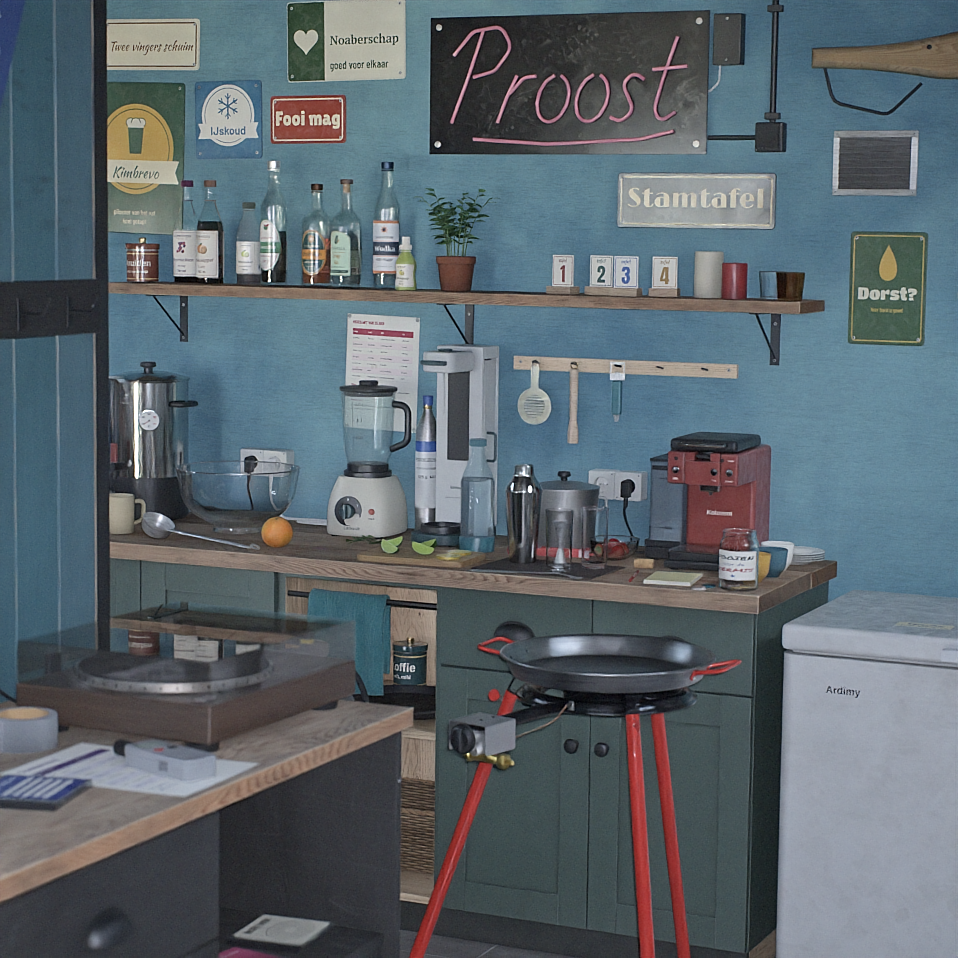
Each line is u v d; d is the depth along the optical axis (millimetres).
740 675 5043
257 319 6121
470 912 5461
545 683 4355
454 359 5620
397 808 3708
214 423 6209
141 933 3007
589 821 5230
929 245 5348
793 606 5275
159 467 5995
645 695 4476
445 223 5704
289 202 6046
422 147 5869
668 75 5553
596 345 5721
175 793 3121
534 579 5191
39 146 3718
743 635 5031
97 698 3412
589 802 5235
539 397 5756
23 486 3733
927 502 5408
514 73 5720
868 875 4901
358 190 5958
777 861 5279
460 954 5367
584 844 5241
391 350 5961
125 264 6279
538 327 5782
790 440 5534
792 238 5484
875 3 5346
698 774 5116
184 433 6048
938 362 5365
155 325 6257
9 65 3627
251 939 3684
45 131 3730
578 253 5717
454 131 5804
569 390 5763
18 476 3719
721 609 5010
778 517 5566
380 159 5922
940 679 4794
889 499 5446
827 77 5379
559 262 5601
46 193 3742
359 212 5963
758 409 5560
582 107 5653
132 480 5993
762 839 5165
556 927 5369
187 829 3095
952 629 4880
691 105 5536
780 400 5535
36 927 2793
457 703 5343
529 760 5288
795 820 4958
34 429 3751
